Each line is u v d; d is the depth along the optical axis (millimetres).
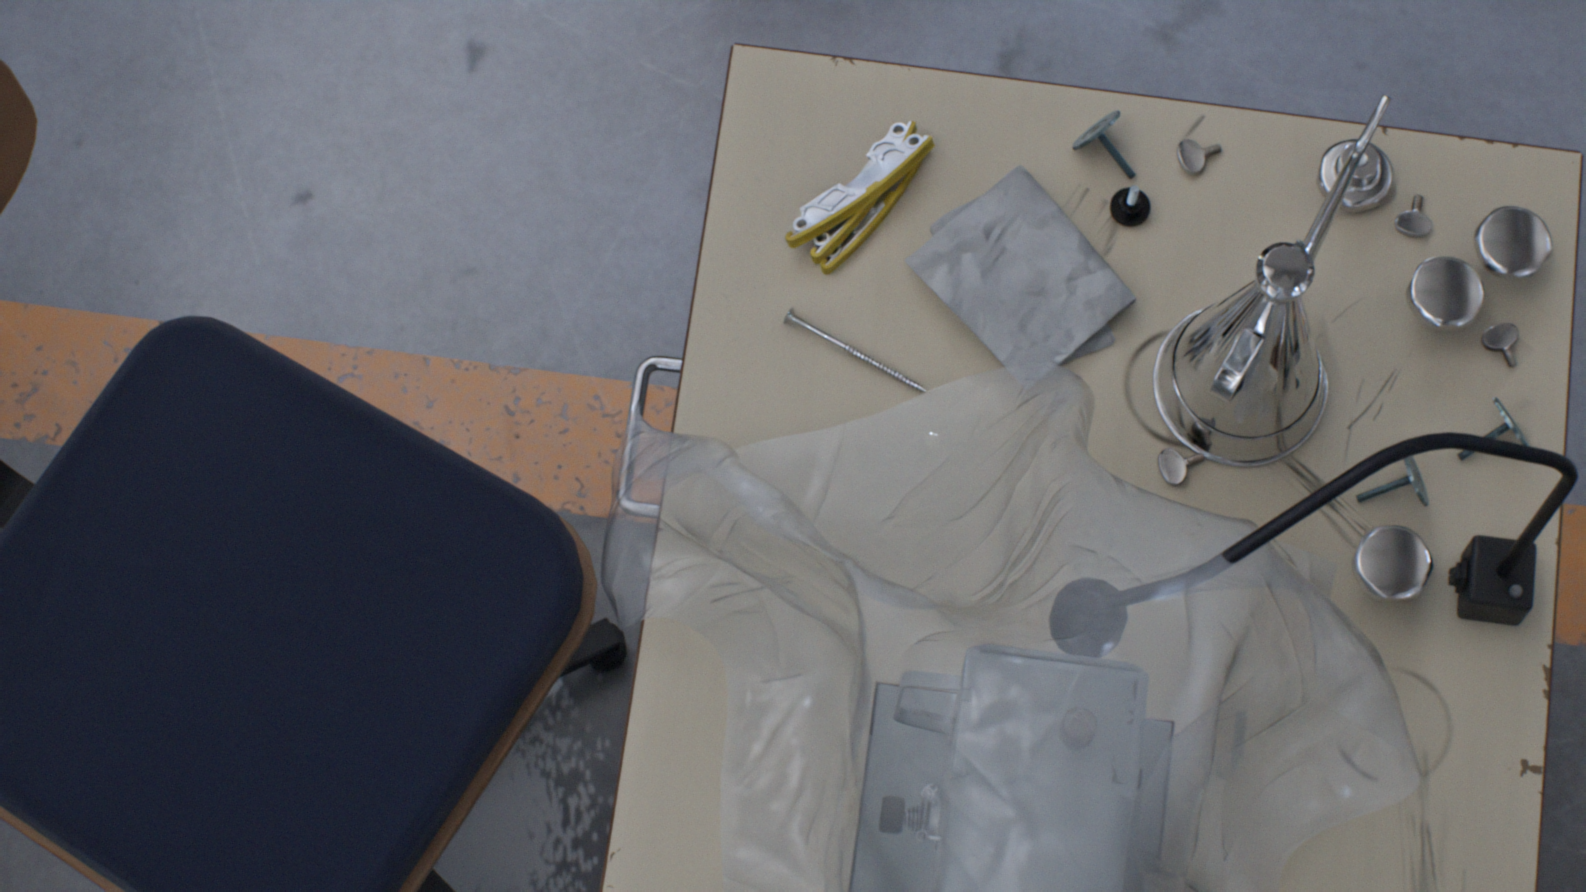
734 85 2133
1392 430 2057
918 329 2079
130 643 2281
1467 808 1979
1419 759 1989
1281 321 1923
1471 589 1983
